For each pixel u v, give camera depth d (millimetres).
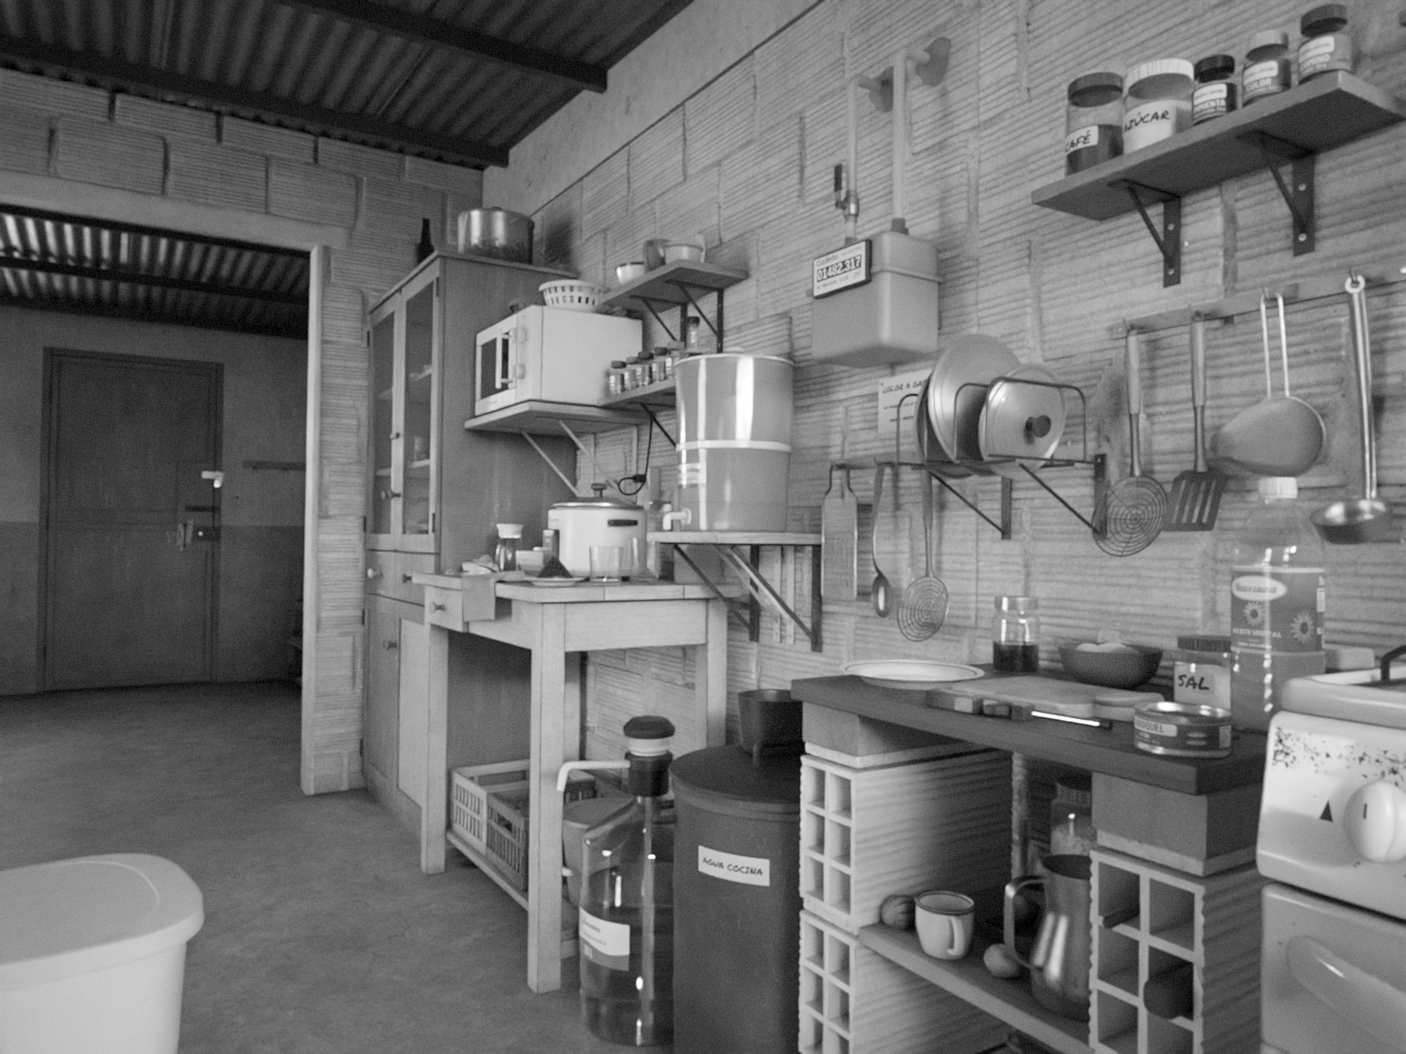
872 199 1901
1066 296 1495
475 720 2892
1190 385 1308
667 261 2232
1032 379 1364
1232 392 1255
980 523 1650
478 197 3903
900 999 1301
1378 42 1106
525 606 2120
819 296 1766
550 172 3302
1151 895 907
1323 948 554
